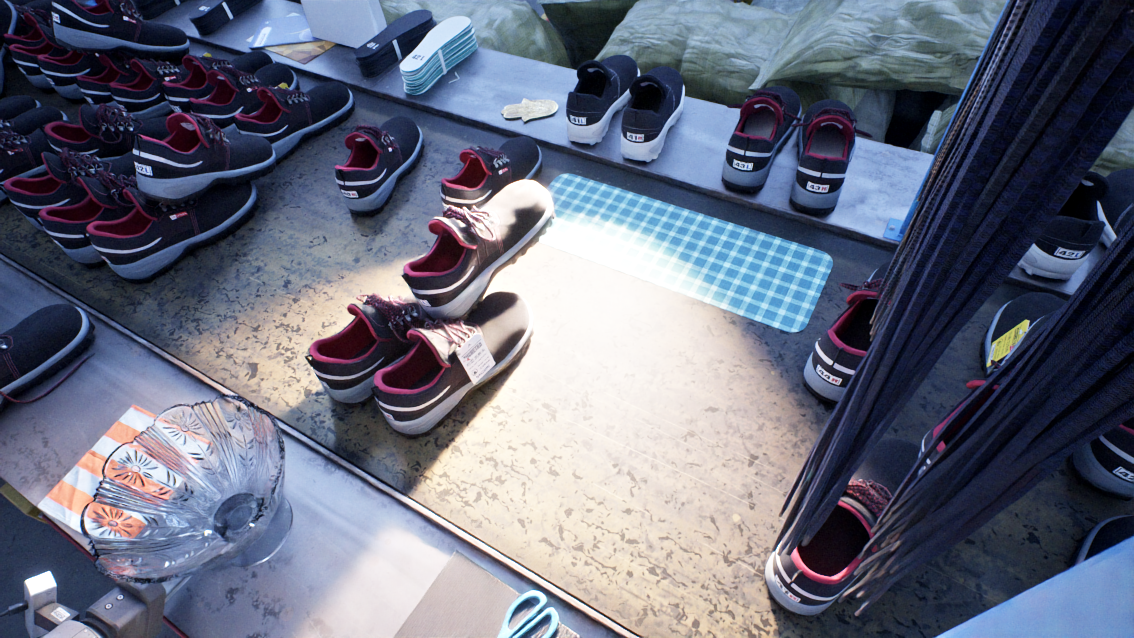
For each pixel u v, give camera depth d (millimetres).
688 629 791
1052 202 173
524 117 1480
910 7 1392
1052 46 157
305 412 1041
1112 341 201
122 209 1274
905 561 368
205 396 1080
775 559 756
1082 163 162
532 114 1484
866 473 819
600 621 795
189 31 1917
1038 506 842
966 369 976
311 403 1051
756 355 1027
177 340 1163
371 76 1657
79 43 1502
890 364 252
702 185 1269
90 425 1065
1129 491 804
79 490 991
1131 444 770
